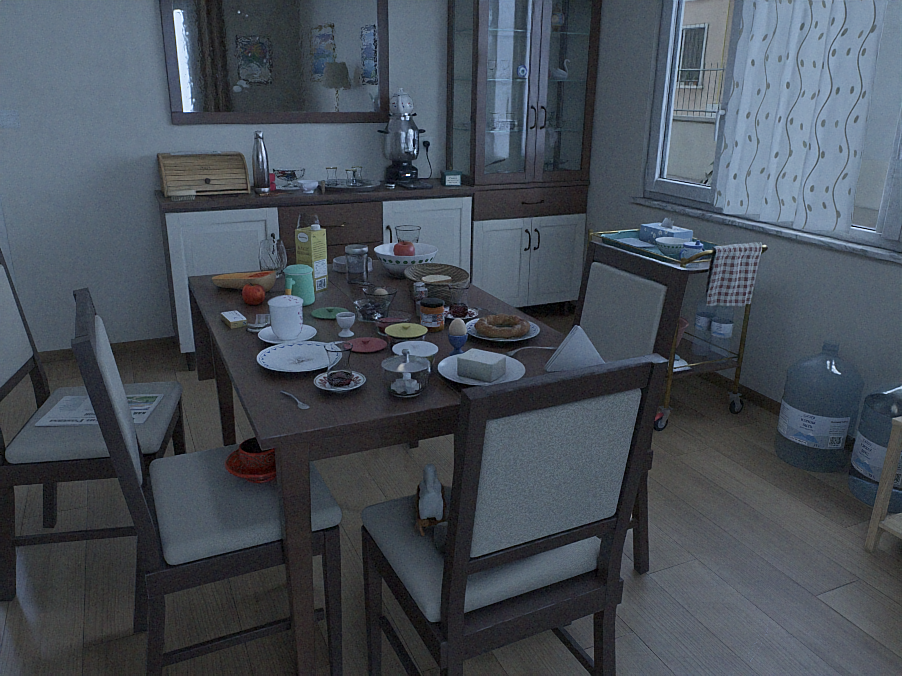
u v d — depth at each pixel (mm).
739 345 3165
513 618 1385
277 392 1560
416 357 1560
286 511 1503
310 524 1538
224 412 2550
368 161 4151
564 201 4294
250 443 1783
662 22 3643
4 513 1956
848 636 1954
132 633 1930
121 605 2032
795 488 2674
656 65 3751
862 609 2057
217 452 1884
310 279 2153
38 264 3614
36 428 2000
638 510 2102
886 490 2234
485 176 4032
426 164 4302
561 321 4531
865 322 2825
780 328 3200
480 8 3733
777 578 2182
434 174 4342
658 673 1822
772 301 3221
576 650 1631
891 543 2358
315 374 1659
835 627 1986
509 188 4109
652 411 1313
